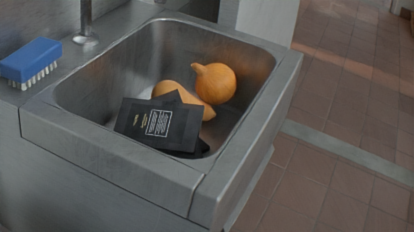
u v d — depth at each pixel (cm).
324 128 189.2
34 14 64.5
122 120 70.0
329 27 281.8
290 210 150.6
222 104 79.5
